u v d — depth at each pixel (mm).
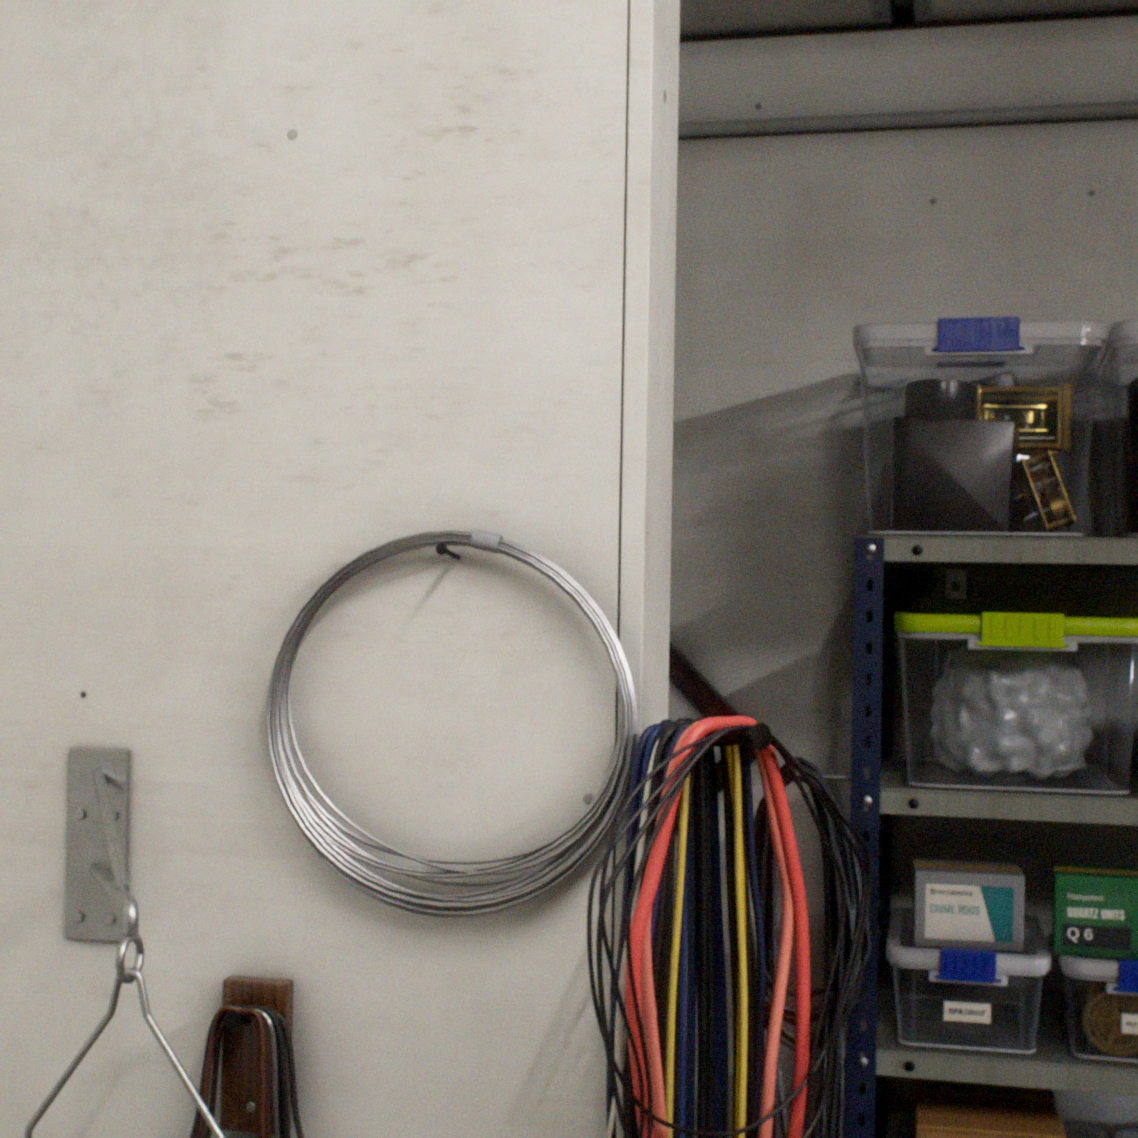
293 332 1121
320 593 1092
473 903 1064
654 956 1002
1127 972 1966
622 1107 998
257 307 1128
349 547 1110
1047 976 2366
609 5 1075
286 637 1097
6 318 1171
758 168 2476
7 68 1174
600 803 1049
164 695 1139
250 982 1107
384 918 1101
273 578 1122
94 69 1158
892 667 2409
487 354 1090
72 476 1158
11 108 1173
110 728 1148
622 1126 944
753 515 2470
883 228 2433
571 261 1078
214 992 1128
